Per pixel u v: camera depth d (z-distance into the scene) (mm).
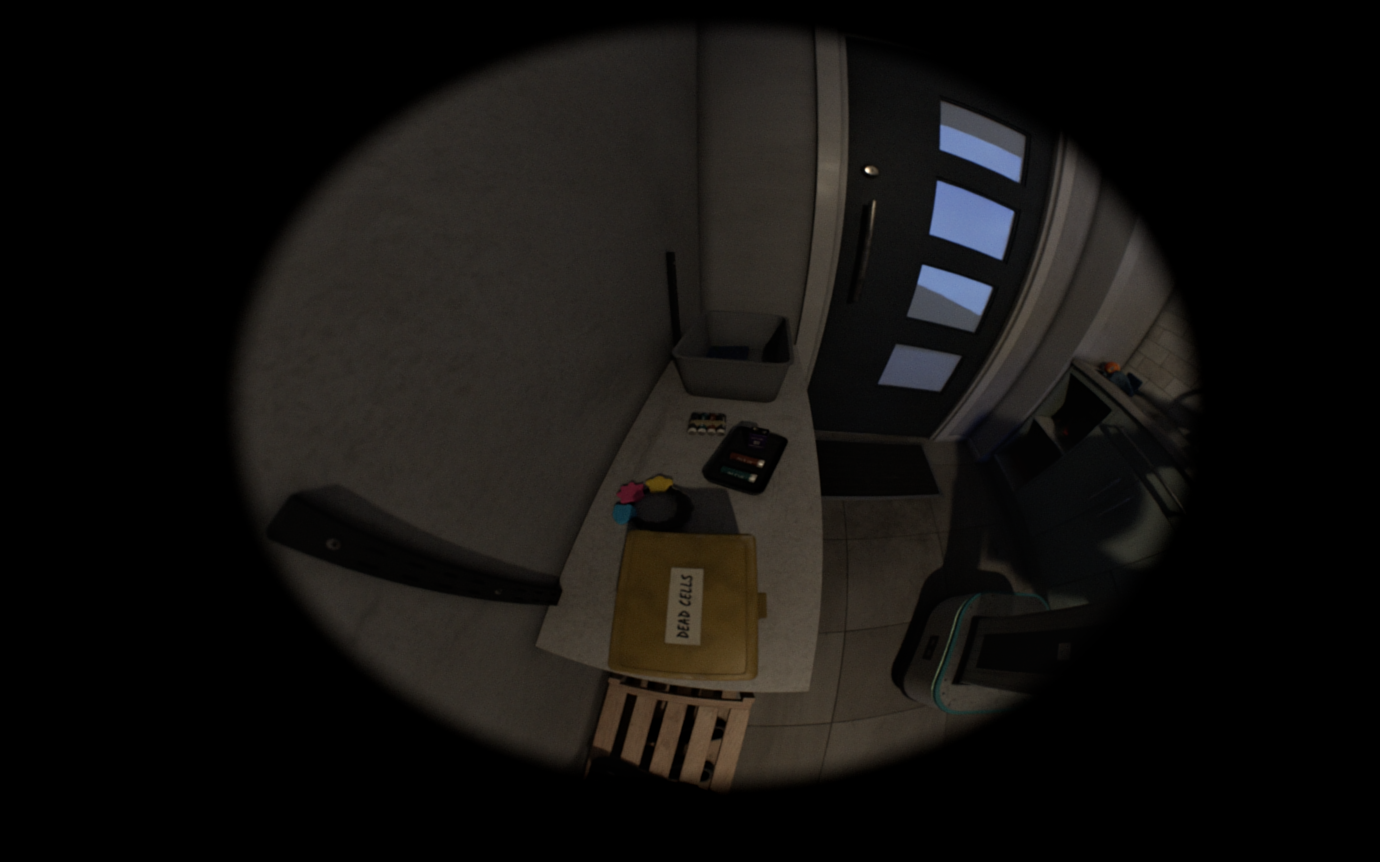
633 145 217
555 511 257
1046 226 323
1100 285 285
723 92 279
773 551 285
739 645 132
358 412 67
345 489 53
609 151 184
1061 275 428
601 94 98
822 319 901
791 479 377
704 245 752
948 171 356
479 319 145
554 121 91
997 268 561
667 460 409
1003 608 319
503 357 178
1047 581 364
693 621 152
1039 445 899
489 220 113
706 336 671
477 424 159
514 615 149
